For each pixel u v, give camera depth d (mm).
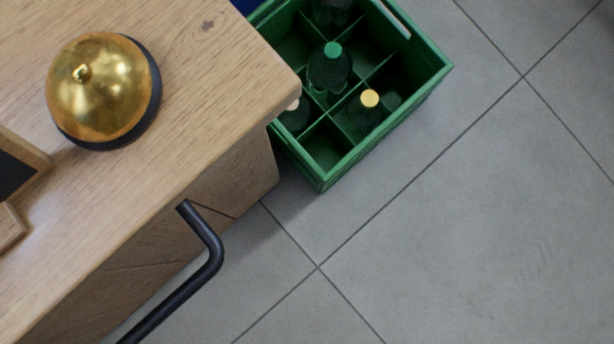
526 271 1365
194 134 464
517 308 1357
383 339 1350
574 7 1430
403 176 1387
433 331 1351
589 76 1412
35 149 436
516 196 1383
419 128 1398
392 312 1356
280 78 469
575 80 1411
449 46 1418
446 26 1423
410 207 1379
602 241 1372
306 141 1382
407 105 1118
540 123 1400
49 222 457
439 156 1393
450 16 1425
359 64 1400
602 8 1431
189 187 473
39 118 465
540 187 1385
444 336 1350
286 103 487
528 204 1381
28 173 442
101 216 458
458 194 1383
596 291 1360
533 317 1355
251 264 1366
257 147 790
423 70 1257
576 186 1385
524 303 1358
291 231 1373
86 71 407
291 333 1351
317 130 1379
